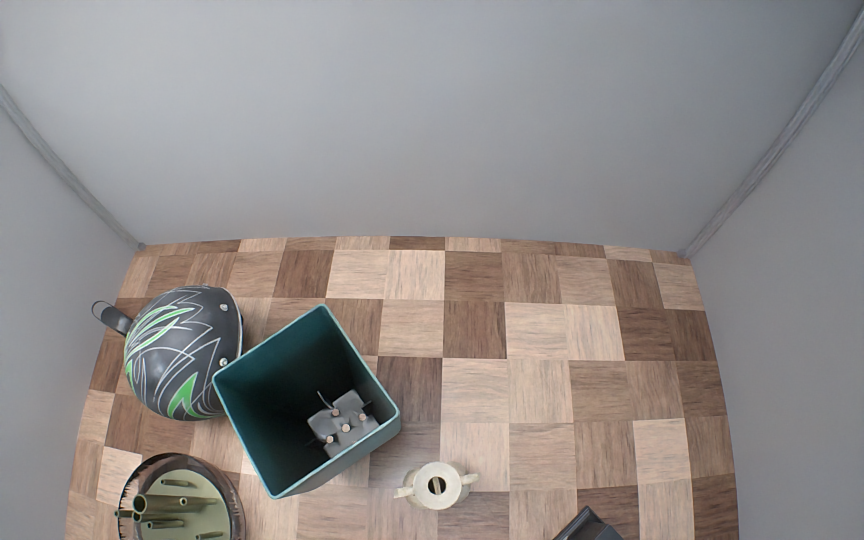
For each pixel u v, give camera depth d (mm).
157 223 840
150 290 864
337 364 677
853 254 386
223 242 919
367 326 815
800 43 329
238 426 463
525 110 567
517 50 467
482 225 863
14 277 517
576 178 703
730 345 724
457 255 887
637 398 742
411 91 544
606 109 545
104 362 781
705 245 815
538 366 775
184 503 556
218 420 730
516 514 657
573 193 743
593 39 433
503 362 780
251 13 400
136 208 777
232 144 631
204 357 553
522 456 701
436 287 852
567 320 817
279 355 548
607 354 783
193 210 804
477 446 711
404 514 660
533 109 564
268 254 898
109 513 631
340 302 840
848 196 381
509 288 850
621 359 778
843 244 406
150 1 343
